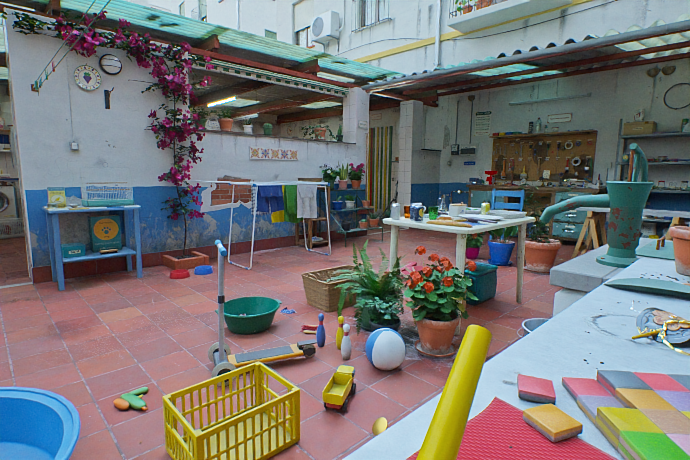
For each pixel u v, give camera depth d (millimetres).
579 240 4204
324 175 5606
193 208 4480
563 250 5422
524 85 6512
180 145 4232
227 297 3224
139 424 1599
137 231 3712
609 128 5704
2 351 2223
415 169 7277
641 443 282
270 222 5216
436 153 7687
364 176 6359
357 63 5844
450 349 2303
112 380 1931
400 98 6937
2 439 1452
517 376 398
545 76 6188
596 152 5849
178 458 1349
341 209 5573
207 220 4611
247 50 5202
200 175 4494
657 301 668
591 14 5739
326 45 9919
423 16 7795
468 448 302
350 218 6244
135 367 2061
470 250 4729
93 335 2453
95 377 1957
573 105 6014
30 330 2517
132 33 3783
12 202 7202
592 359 454
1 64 5891
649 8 5256
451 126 7562
